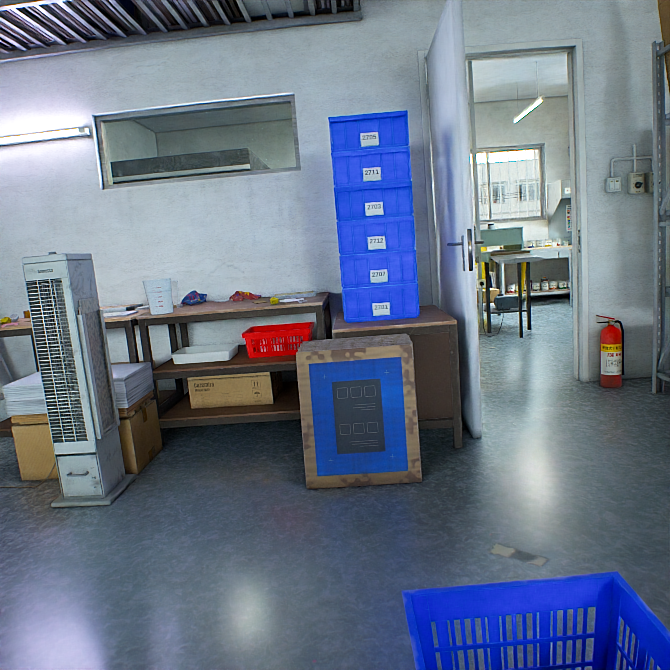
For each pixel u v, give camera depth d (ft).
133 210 11.831
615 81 11.065
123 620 5.137
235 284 12.025
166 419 10.048
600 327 11.914
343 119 8.721
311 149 11.501
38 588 5.758
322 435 7.730
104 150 11.816
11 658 4.682
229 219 11.797
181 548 6.410
